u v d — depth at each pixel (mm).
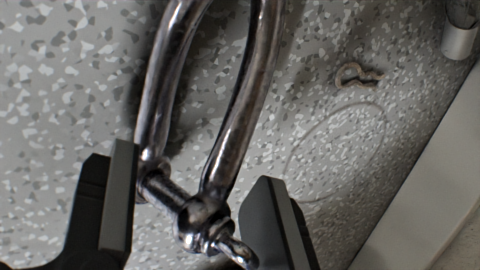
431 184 259
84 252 71
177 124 131
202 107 133
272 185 122
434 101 232
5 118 93
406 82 200
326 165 202
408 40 180
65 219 124
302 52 146
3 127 94
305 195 208
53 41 91
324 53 153
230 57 128
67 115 105
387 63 181
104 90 108
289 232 109
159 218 152
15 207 110
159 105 109
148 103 108
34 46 89
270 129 160
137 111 118
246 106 109
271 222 113
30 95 95
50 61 93
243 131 109
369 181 243
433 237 258
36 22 86
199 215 105
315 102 167
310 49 147
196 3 96
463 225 252
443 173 252
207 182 108
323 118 177
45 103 99
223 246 103
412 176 270
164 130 116
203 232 107
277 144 169
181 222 104
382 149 228
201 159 147
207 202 108
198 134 139
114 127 117
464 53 186
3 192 104
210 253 107
